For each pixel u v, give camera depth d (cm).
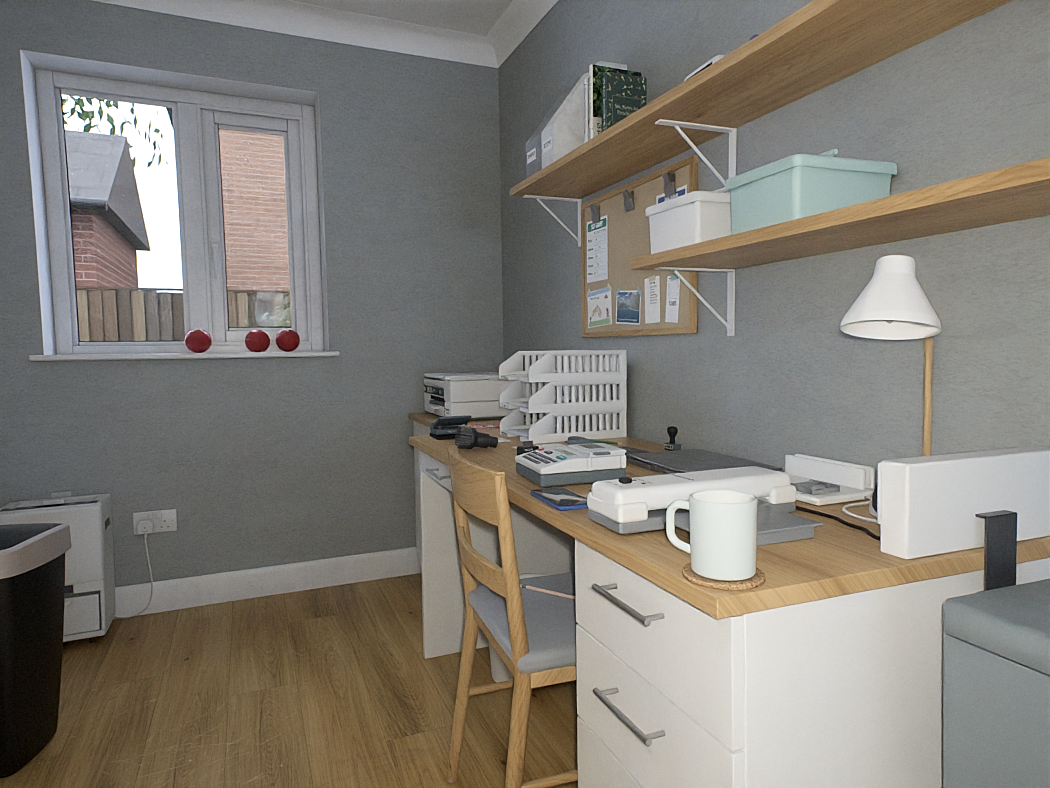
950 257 120.5
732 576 82.3
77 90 273.3
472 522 232.8
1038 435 108.7
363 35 293.6
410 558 313.4
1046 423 107.6
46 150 269.2
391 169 302.3
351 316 299.0
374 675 218.5
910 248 127.3
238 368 282.9
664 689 95.3
